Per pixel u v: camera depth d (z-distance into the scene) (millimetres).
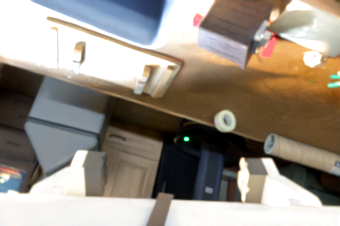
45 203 127
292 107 864
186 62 783
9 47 881
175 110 1009
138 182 2962
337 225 124
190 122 2482
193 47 730
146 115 2955
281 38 652
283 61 711
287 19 537
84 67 870
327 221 126
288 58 699
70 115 1812
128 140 3076
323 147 1030
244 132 1047
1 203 126
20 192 2733
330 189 2832
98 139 1800
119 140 3055
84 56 824
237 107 920
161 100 971
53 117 1793
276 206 133
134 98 994
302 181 2779
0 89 3041
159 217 118
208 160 2395
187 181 2999
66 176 156
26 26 784
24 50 879
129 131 3108
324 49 580
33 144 1728
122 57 795
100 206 127
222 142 2456
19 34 819
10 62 951
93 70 874
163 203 128
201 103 940
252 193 171
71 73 937
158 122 3034
